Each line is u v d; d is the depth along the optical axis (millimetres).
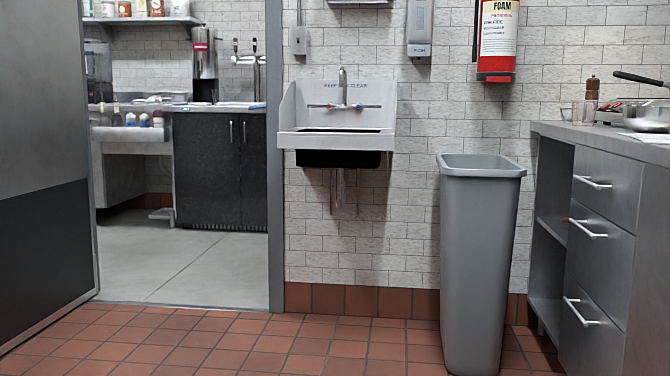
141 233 3959
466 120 2296
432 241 2401
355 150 2031
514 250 2362
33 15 2208
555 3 2176
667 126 1457
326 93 2320
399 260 2435
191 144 3908
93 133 3987
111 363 2054
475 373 1955
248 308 2582
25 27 2164
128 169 4406
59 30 2377
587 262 1567
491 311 1899
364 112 2314
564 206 2267
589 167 1574
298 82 2328
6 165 2082
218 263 3273
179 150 3927
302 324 2415
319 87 2320
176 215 4008
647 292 1186
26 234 2201
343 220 2436
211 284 2912
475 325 1917
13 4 2094
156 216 4389
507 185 1803
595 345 1485
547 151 2239
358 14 2279
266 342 2237
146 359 2086
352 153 2034
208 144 3892
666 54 2156
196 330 2345
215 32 4127
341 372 2000
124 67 4597
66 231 2465
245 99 4492
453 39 2248
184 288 2849
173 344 2213
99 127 3863
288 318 2478
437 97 2295
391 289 2462
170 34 4500
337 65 2325
